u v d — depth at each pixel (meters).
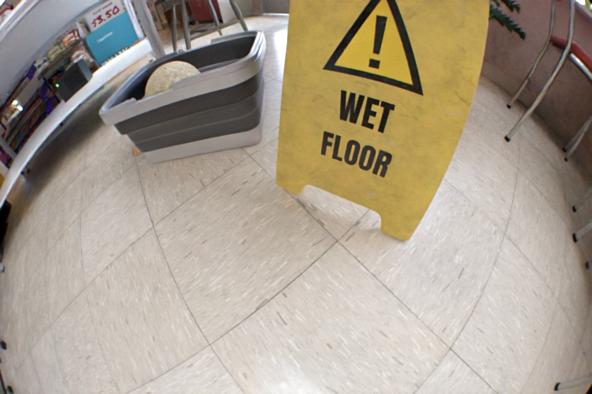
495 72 0.679
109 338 0.267
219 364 0.258
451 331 0.240
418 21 0.146
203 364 0.257
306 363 0.255
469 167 0.420
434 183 0.252
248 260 0.360
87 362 0.219
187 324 0.298
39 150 1.103
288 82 0.280
